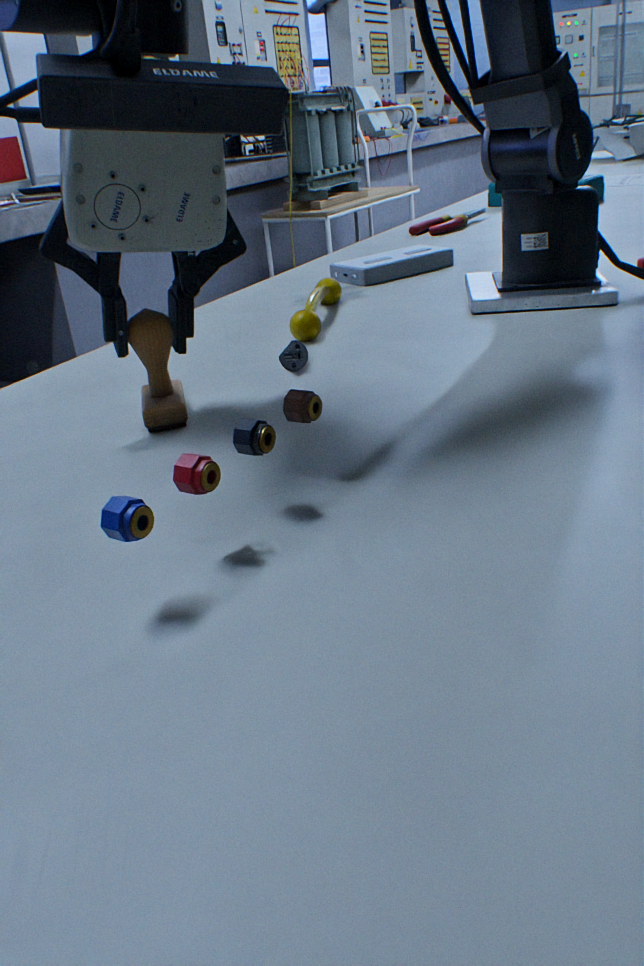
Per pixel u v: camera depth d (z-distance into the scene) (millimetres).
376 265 880
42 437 538
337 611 314
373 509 390
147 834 223
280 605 322
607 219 1146
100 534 396
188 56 4750
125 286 3365
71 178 451
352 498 404
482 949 182
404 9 6831
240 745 251
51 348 3233
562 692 258
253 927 193
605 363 555
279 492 419
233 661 291
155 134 450
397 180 5562
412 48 7101
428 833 213
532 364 570
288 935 190
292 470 443
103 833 224
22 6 377
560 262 723
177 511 411
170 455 483
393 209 5566
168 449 493
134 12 358
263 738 253
